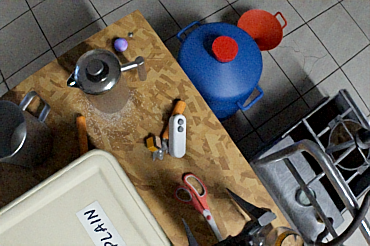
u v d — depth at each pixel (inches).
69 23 68.43
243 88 49.02
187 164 34.22
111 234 24.36
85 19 68.66
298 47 68.17
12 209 24.13
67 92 35.66
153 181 33.79
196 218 33.04
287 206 43.34
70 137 34.59
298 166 44.56
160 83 36.04
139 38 37.15
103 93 28.24
